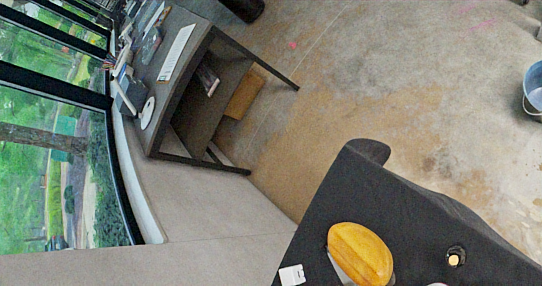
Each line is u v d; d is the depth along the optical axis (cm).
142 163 59.8
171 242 53.8
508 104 139.8
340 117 141.1
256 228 104.4
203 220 76.9
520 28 140.9
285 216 137.7
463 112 140.0
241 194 119.1
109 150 47.0
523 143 139.1
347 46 142.3
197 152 97.5
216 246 72.8
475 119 139.8
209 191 95.5
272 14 144.8
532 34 140.7
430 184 139.3
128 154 51.4
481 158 139.2
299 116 141.6
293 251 52.6
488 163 139.1
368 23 142.6
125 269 29.2
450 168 139.3
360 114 140.9
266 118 142.1
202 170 103.6
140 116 56.7
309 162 140.7
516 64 140.3
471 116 139.9
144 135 61.2
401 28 142.0
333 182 52.9
